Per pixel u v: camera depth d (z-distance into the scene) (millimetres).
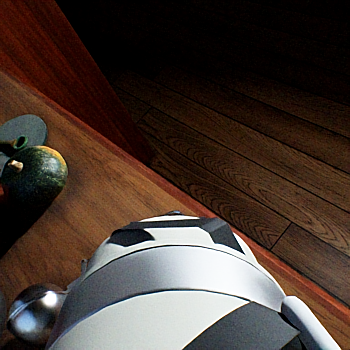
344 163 1282
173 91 1762
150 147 1551
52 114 466
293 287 265
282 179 1333
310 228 1211
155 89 1815
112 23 2239
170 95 1756
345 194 1227
